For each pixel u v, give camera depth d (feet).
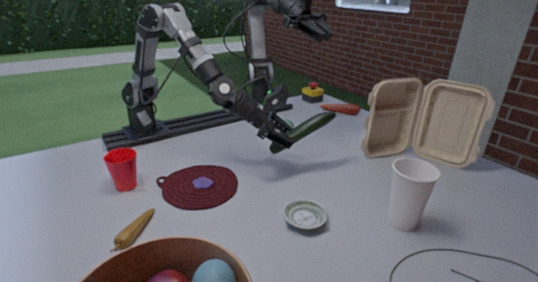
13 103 12.314
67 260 1.912
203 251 1.594
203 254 1.604
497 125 5.364
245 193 2.549
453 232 2.185
